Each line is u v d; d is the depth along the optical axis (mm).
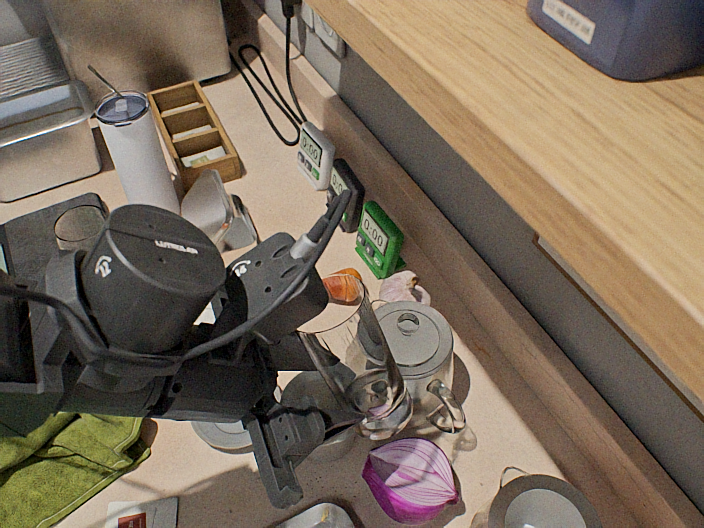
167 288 261
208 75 939
